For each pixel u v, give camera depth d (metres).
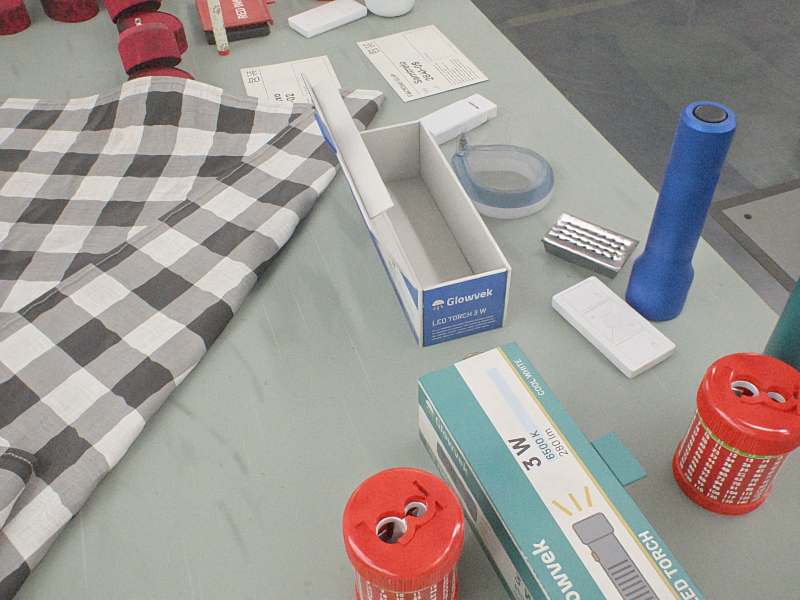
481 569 0.343
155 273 0.477
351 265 0.481
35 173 0.556
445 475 0.368
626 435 0.389
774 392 0.327
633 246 0.468
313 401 0.410
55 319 0.453
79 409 0.406
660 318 0.438
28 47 0.688
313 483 0.376
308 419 0.402
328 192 0.532
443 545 0.281
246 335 0.443
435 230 0.497
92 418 0.399
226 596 0.338
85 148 0.575
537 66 2.184
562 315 0.444
